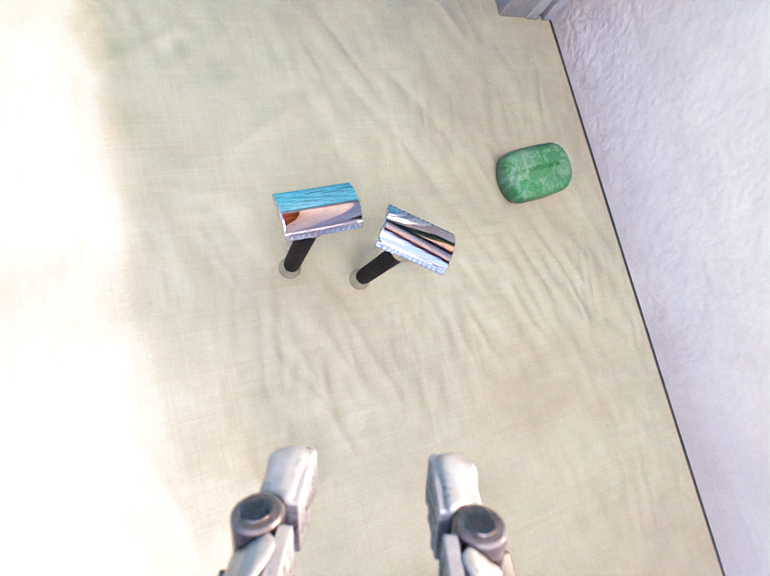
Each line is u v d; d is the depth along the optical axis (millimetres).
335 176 426
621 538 453
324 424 379
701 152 507
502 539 104
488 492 415
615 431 476
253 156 404
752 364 498
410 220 287
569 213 513
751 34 446
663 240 565
